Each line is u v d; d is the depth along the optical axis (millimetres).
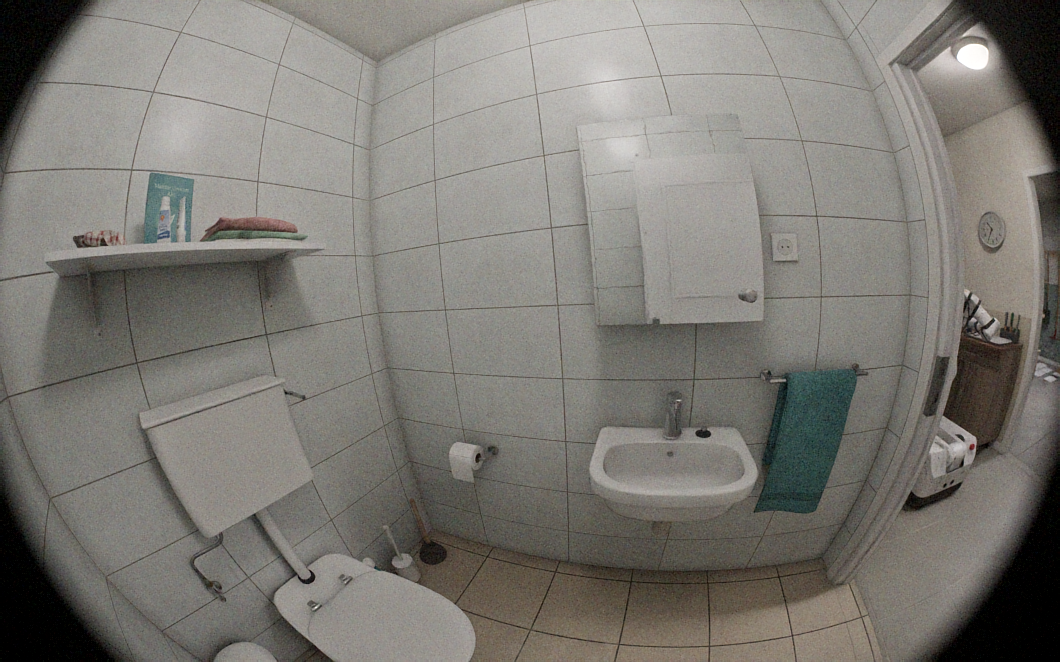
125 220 320
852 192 558
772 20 493
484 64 878
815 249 642
